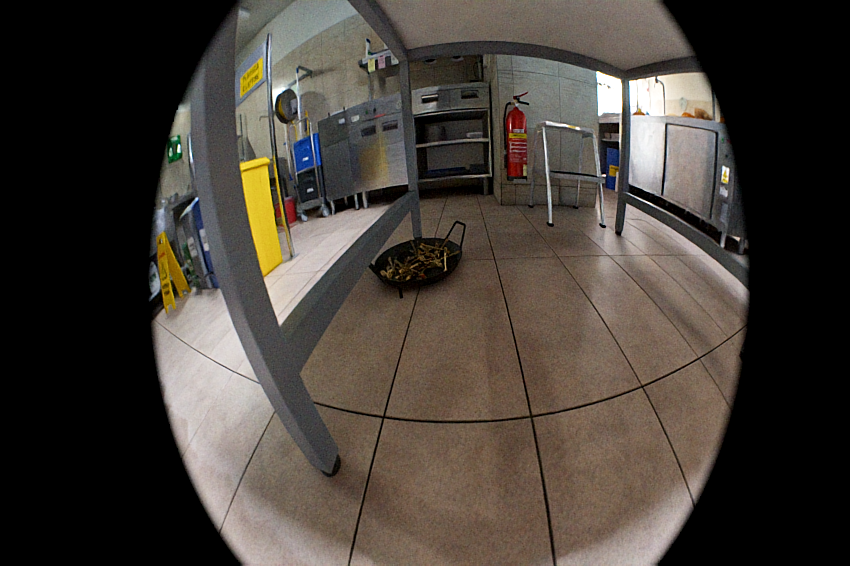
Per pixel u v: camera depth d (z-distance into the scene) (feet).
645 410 0.993
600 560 0.481
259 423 1.131
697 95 6.203
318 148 6.459
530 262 2.905
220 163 0.392
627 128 2.794
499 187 5.659
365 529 0.760
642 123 5.249
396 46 2.283
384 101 5.782
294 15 5.644
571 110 4.523
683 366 1.096
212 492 0.542
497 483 0.945
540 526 0.722
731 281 1.647
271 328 0.673
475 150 8.200
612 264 2.659
